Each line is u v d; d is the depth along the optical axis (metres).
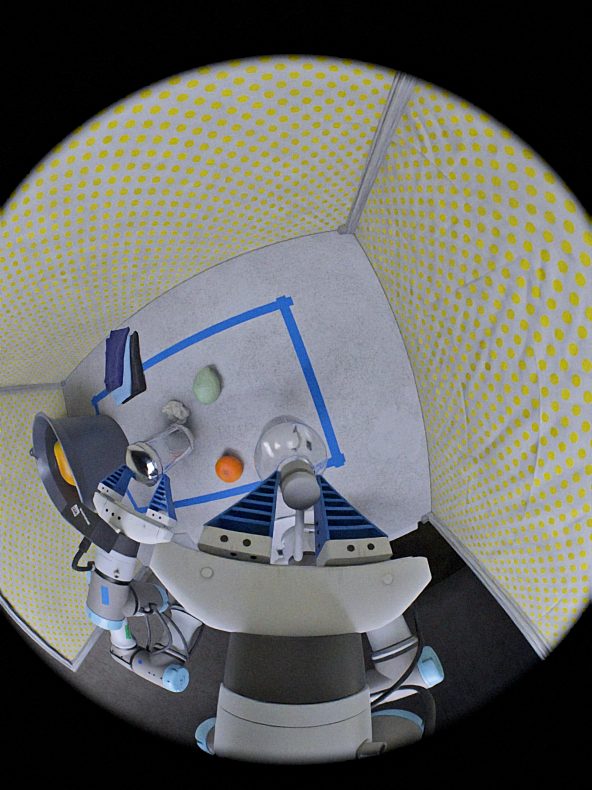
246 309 0.394
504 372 0.159
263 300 0.391
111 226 0.128
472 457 0.261
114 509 0.193
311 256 0.374
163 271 0.310
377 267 0.355
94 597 0.088
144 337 0.402
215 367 0.411
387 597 0.059
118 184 0.069
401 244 0.243
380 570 0.073
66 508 0.110
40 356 0.229
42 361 0.249
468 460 0.274
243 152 0.109
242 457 0.437
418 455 0.431
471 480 0.268
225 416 0.425
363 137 0.087
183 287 0.386
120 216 0.123
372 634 0.150
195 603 0.050
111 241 0.155
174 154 0.072
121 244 0.176
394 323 0.392
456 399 0.280
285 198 0.230
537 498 0.108
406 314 0.342
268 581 0.067
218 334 0.402
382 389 0.412
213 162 0.112
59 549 0.211
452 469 0.332
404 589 0.061
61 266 0.114
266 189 0.198
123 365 0.391
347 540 0.094
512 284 0.097
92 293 0.228
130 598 0.135
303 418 0.423
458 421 0.288
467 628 0.705
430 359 0.323
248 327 0.399
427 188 0.113
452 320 0.226
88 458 0.280
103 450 0.335
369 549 0.088
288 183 0.193
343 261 0.374
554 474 0.084
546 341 0.080
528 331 0.101
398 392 0.412
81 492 0.229
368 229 0.300
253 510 0.111
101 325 0.341
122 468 0.244
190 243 0.270
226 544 0.085
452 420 0.306
